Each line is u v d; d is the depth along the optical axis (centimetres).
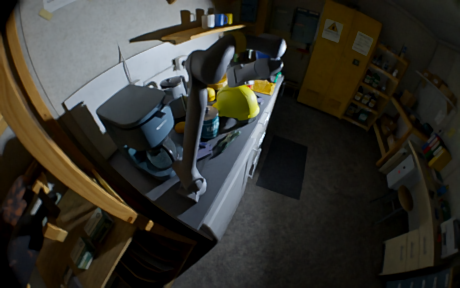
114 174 67.8
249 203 142.4
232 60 131.9
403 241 75.3
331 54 174.8
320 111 253.4
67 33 20.2
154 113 38.8
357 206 140.1
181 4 61.8
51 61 19.4
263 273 99.6
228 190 63.2
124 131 34.6
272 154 182.9
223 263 104.1
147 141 40.2
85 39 28.8
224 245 114.7
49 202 13.1
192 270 96.9
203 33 65.2
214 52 25.3
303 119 233.9
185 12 68.1
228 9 102.8
